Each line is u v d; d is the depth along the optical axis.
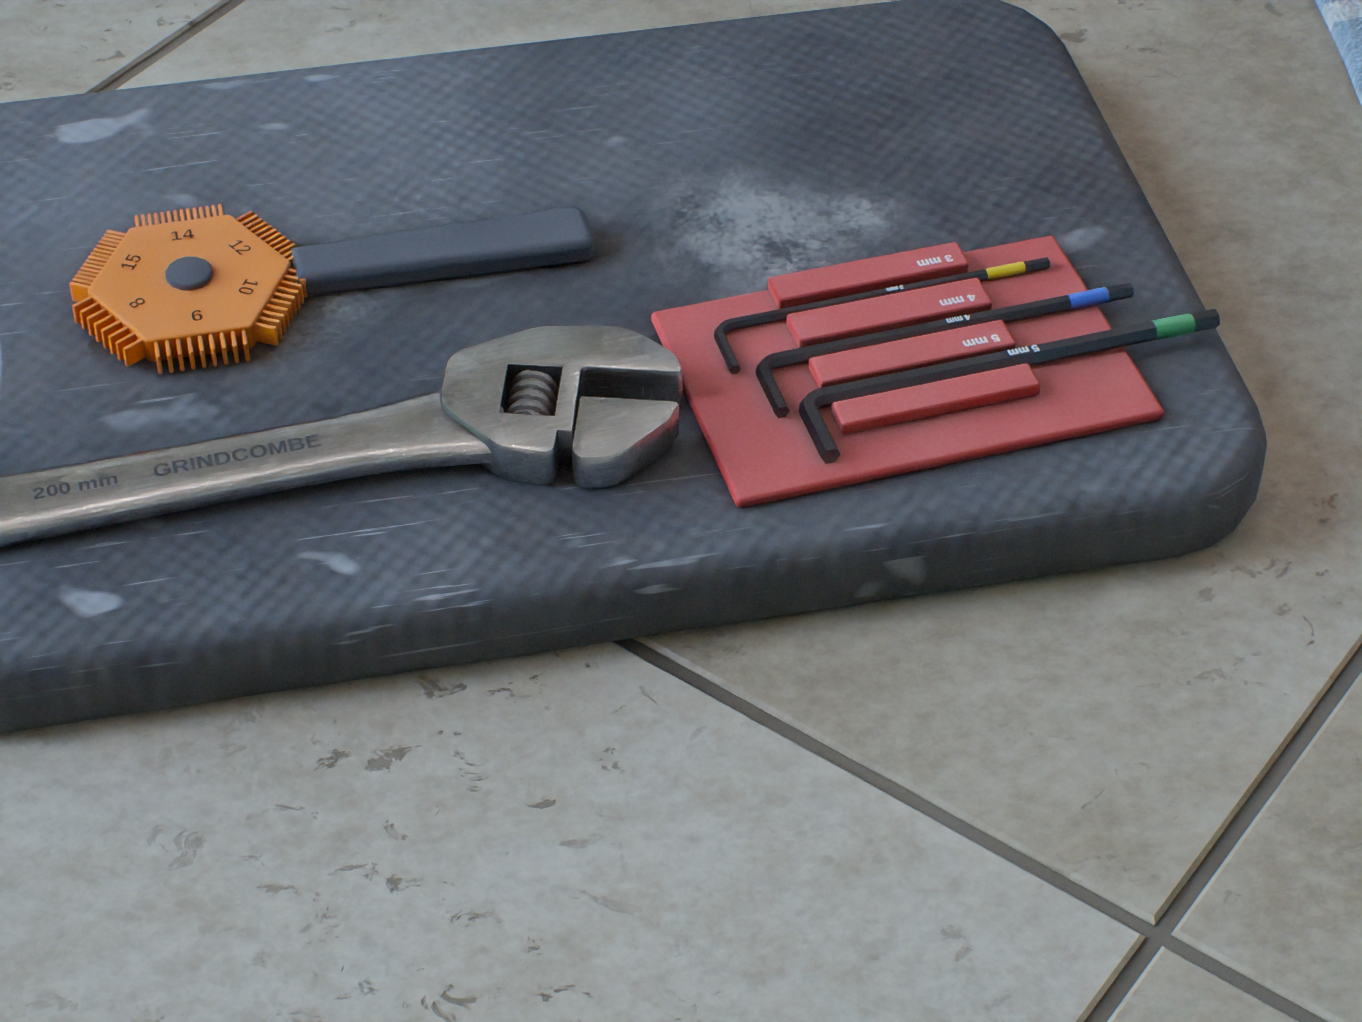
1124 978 0.679
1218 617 0.762
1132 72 0.940
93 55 0.937
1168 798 0.716
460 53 0.894
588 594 0.731
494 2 0.963
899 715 0.735
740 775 0.719
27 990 0.668
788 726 0.734
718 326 0.791
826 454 0.754
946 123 0.872
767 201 0.843
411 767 0.719
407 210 0.837
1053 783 0.719
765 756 0.724
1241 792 0.718
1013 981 0.675
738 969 0.676
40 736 0.725
